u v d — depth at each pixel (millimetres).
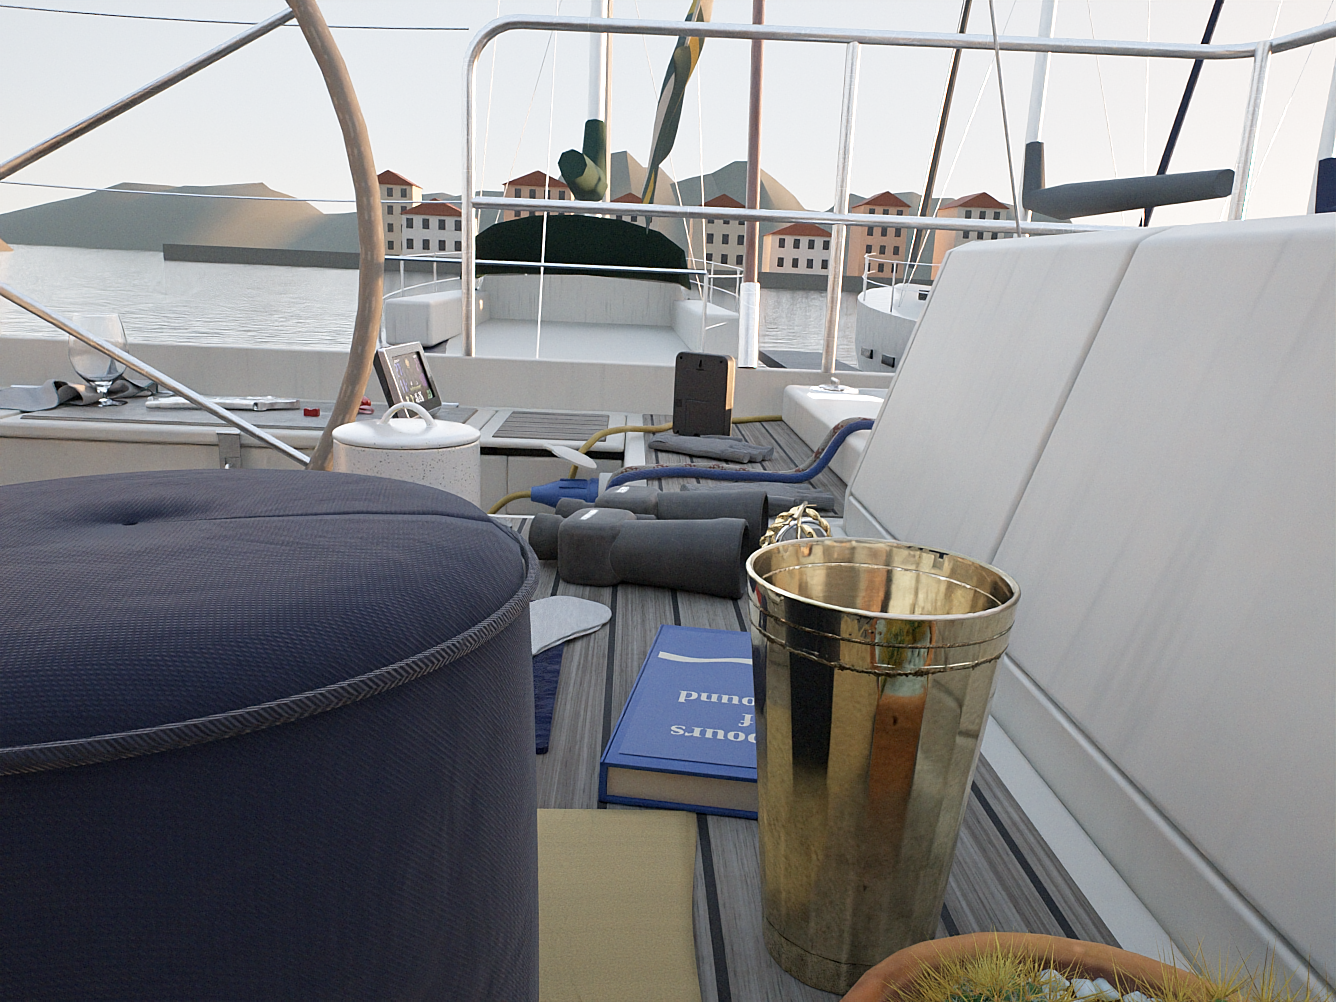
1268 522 448
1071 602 583
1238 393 501
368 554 240
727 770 502
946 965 263
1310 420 445
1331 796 367
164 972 187
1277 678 411
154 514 271
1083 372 668
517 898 264
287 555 235
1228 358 519
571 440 1587
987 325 869
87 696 177
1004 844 489
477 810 238
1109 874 475
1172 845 439
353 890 207
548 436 1593
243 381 1885
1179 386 553
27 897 175
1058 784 554
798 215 1826
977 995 244
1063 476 645
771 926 396
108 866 179
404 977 222
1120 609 534
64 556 231
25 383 1872
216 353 1872
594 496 1480
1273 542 441
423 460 791
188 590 210
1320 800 371
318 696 192
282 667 194
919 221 1824
